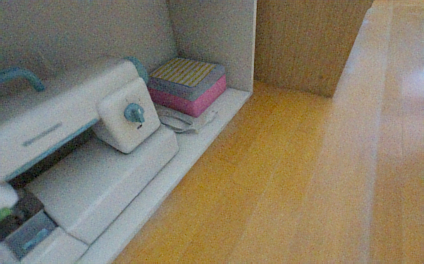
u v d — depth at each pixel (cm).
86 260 33.0
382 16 105.9
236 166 45.7
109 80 31.2
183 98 54.1
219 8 51.7
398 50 77.9
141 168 38.2
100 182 34.8
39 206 32.5
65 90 27.8
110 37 49.0
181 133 52.8
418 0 118.5
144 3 53.7
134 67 34.4
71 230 29.8
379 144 46.5
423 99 56.3
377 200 37.4
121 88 33.1
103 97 31.1
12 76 25.3
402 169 41.6
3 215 24.8
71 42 42.6
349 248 32.3
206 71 58.0
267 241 34.0
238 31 52.8
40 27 37.9
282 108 59.0
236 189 41.5
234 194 40.8
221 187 42.2
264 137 51.3
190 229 36.6
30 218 31.2
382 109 54.9
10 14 34.3
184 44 66.0
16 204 32.1
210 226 36.6
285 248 33.0
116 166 37.1
